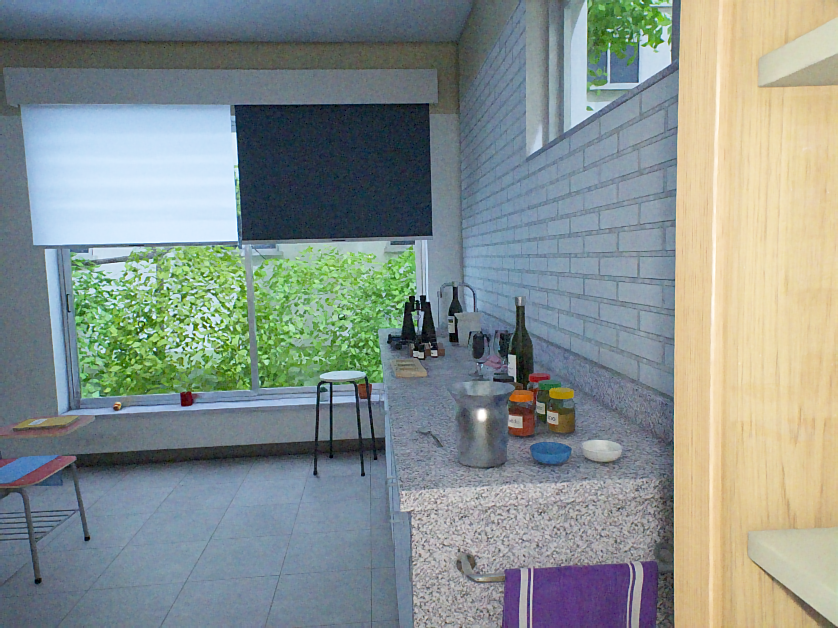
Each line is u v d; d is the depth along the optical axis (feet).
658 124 4.614
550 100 8.214
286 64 13.682
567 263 6.798
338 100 13.516
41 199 13.385
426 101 13.658
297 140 13.673
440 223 14.251
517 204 8.954
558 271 7.129
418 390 6.475
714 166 1.301
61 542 10.335
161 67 13.498
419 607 3.830
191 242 13.647
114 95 13.170
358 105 13.711
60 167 13.359
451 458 4.273
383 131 13.798
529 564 3.858
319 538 10.098
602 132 5.688
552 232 7.309
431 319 9.897
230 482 12.789
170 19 12.267
